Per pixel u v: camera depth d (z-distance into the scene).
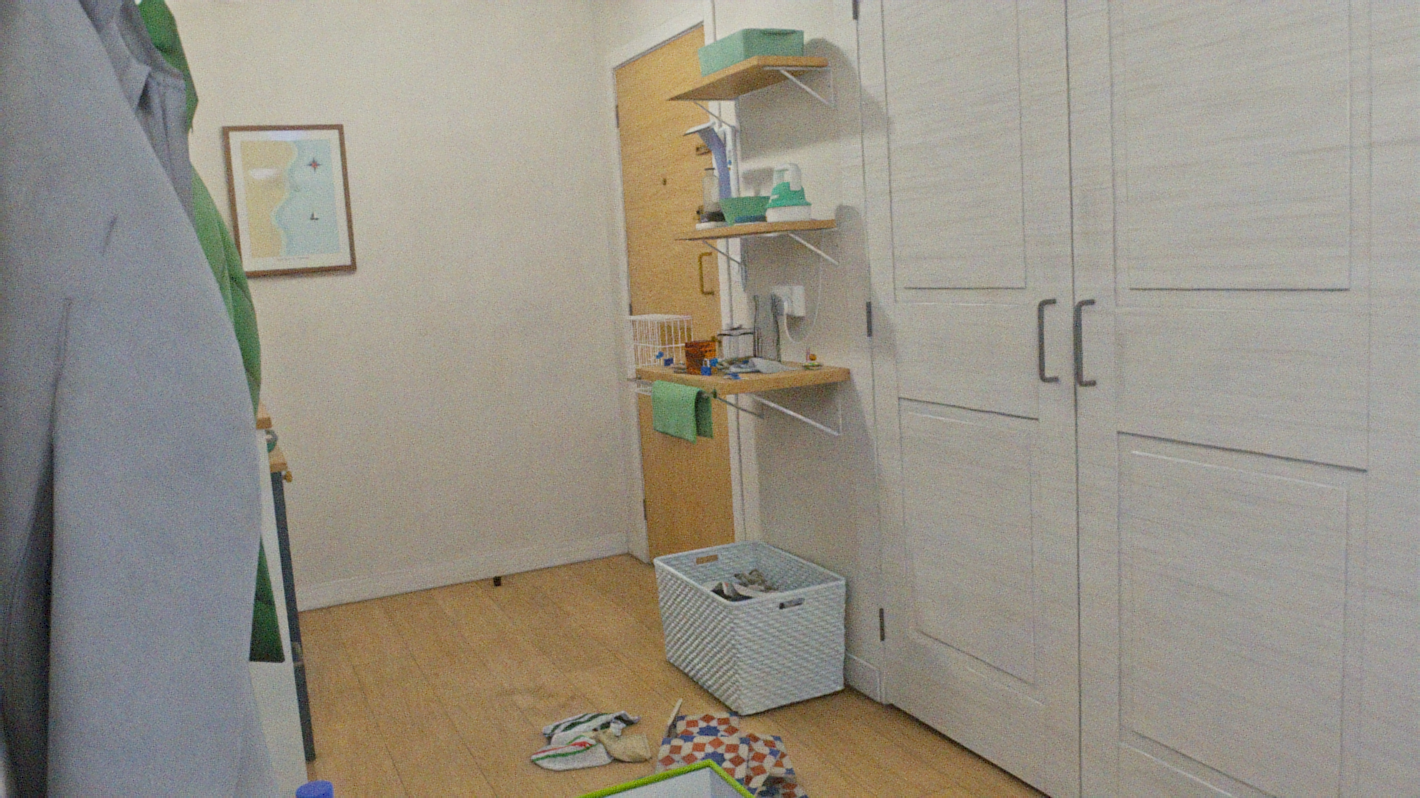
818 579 3.162
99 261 0.780
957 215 2.466
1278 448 1.776
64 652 0.737
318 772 2.749
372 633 3.813
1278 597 1.807
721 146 3.241
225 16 3.829
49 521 0.768
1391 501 1.608
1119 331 2.064
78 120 0.783
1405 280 1.552
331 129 3.997
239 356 0.890
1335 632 1.716
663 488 4.260
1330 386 1.680
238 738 0.846
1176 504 1.985
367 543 4.207
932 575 2.705
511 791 2.594
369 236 4.111
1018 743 2.468
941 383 2.587
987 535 2.493
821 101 2.919
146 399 0.796
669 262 3.966
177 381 0.820
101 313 0.776
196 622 0.817
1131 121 1.982
